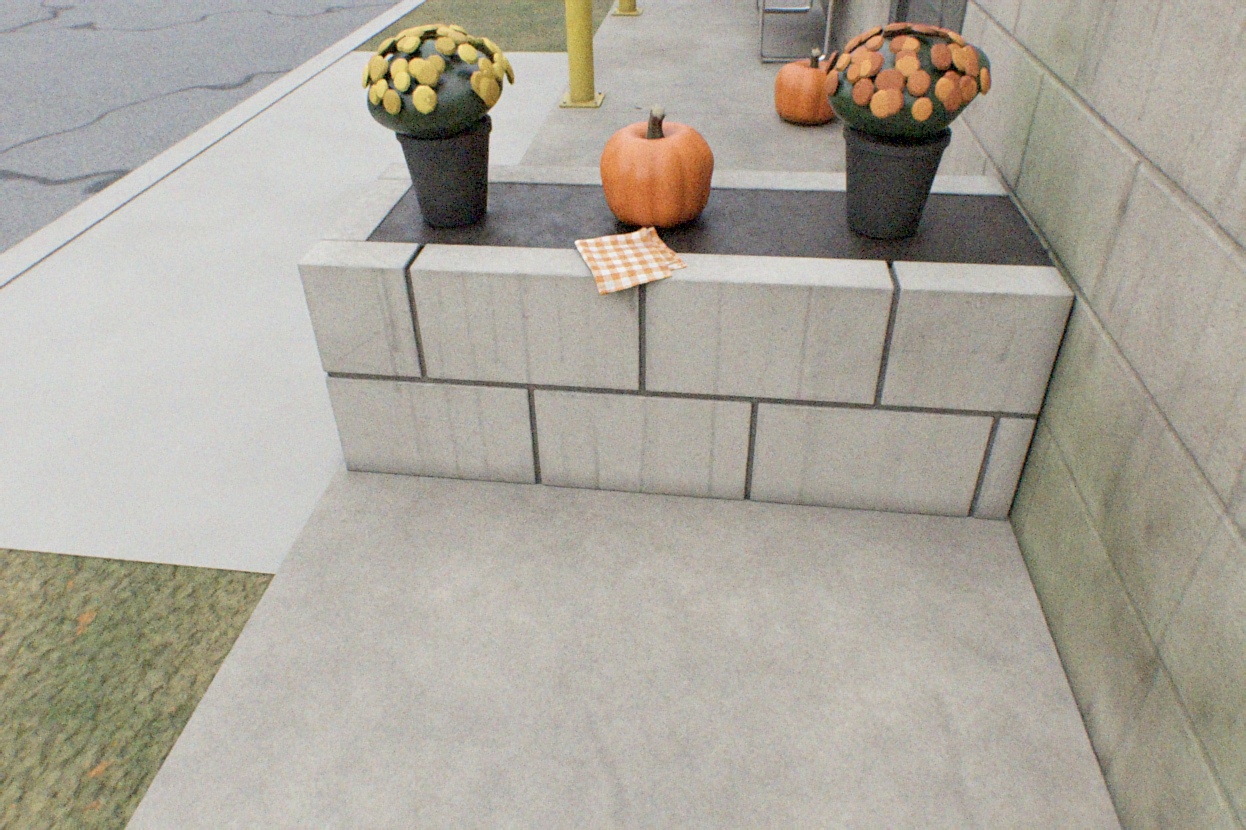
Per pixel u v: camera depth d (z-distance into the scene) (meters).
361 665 1.245
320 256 1.394
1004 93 1.578
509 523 1.478
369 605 1.337
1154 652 0.969
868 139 1.345
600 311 1.341
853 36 3.531
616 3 5.092
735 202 1.531
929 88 1.204
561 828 1.039
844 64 1.268
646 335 1.353
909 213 1.354
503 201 1.570
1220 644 0.843
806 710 1.161
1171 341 0.960
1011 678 1.191
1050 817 1.031
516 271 1.328
